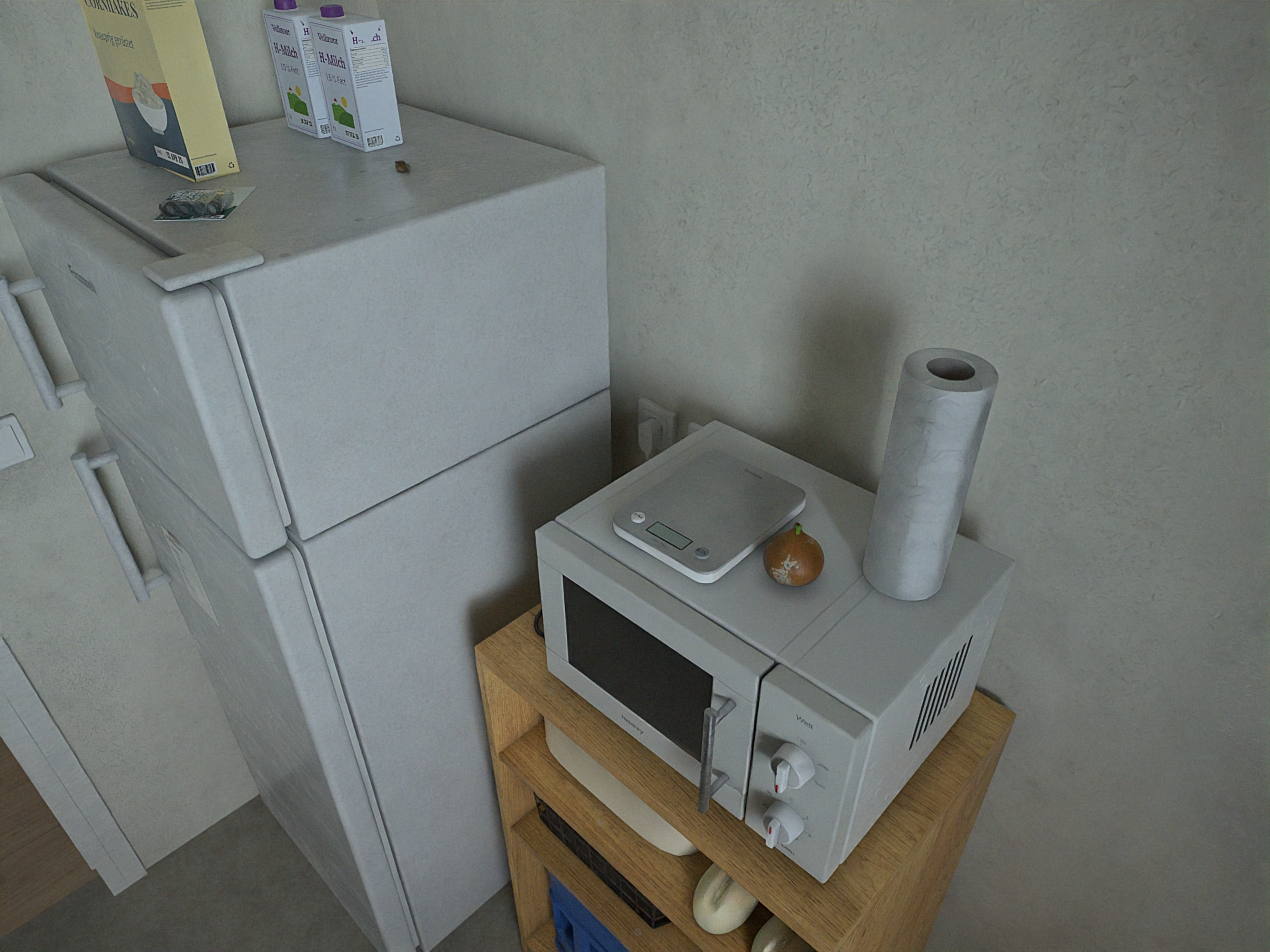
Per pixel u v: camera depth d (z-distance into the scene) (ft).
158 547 4.862
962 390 2.560
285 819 6.008
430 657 4.429
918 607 3.021
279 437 3.281
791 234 3.554
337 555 3.718
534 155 3.982
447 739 4.820
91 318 3.580
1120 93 2.530
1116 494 3.057
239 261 2.901
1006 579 3.184
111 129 4.192
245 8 4.389
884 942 3.693
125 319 3.192
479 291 3.676
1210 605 2.991
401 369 3.554
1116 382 2.892
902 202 3.153
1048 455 3.175
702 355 4.224
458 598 4.395
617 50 3.783
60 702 5.224
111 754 5.625
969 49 2.769
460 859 5.433
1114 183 2.642
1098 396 2.954
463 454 4.004
